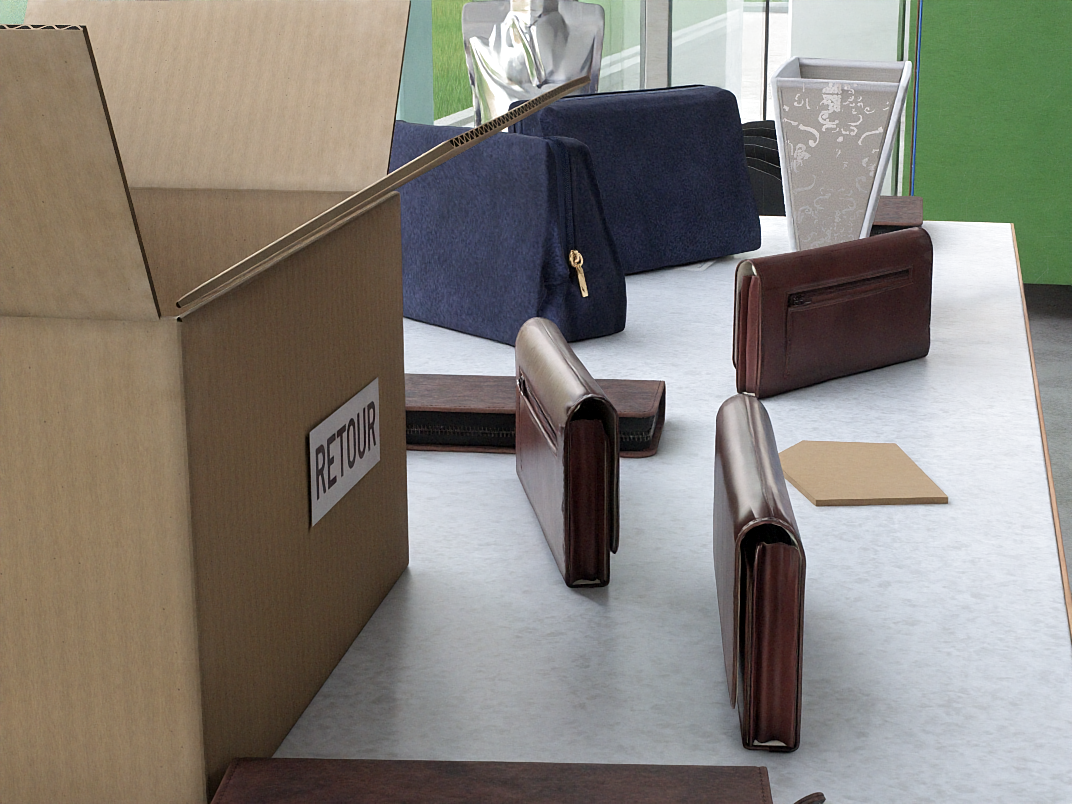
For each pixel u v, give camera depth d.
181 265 0.910
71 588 0.631
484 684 0.787
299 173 0.893
